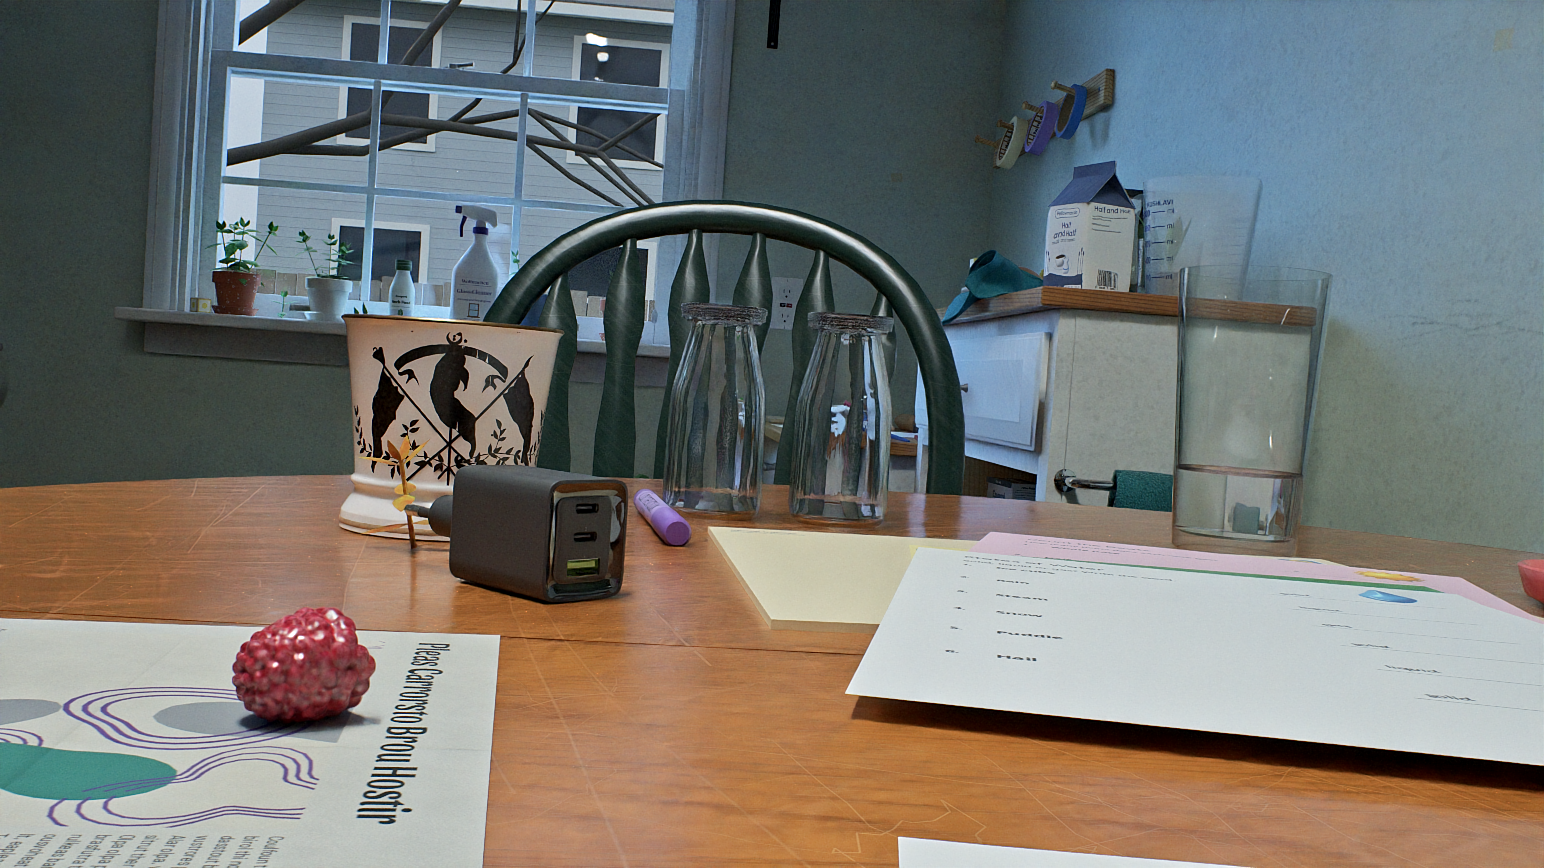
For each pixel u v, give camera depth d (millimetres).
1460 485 1207
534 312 2796
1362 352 1390
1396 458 1314
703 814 219
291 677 246
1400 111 1346
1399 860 219
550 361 554
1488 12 1209
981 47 2972
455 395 521
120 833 190
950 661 330
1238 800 247
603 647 345
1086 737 287
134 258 2824
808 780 242
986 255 1665
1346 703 310
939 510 811
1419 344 1287
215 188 2876
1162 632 392
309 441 2876
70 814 196
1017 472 2147
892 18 2950
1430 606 487
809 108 2943
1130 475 1402
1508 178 1166
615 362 1212
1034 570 514
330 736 246
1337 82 1477
